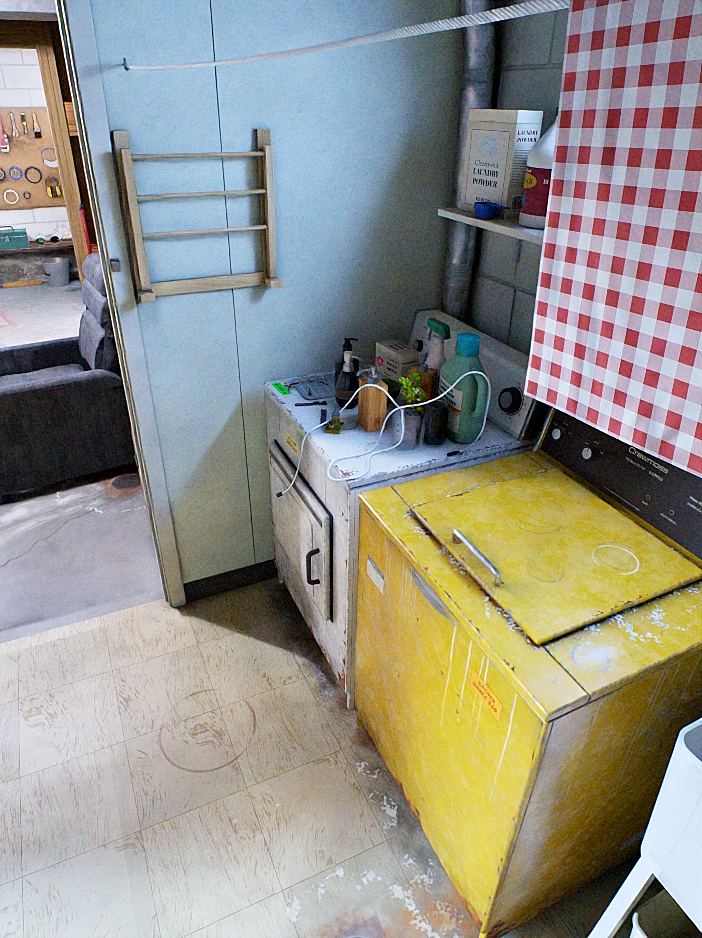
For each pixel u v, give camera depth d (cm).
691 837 98.4
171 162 166.5
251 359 204.9
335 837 165.7
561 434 156.1
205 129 166.1
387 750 167.6
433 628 125.5
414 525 136.2
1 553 266.6
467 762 124.0
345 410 185.8
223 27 156.4
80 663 215.5
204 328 193.0
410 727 148.5
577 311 32.5
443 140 196.6
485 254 206.2
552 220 32.6
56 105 361.0
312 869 158.5
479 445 168.2
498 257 200.5
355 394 170.1
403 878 156.9
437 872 158.2
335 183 188.6
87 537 277.5
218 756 185.9
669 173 25.9
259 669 215.0
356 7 167.2
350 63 173.6
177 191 170.7
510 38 174.6
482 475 154.8
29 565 260.1
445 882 156.2
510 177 164.8
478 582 119.3
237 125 169.0
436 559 126.2
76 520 288.5
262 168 175.7
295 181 183.1
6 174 598.2
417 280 217.6
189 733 192.5
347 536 160.7
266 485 232.3
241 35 158.9
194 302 187.7
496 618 112.0
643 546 128.4
